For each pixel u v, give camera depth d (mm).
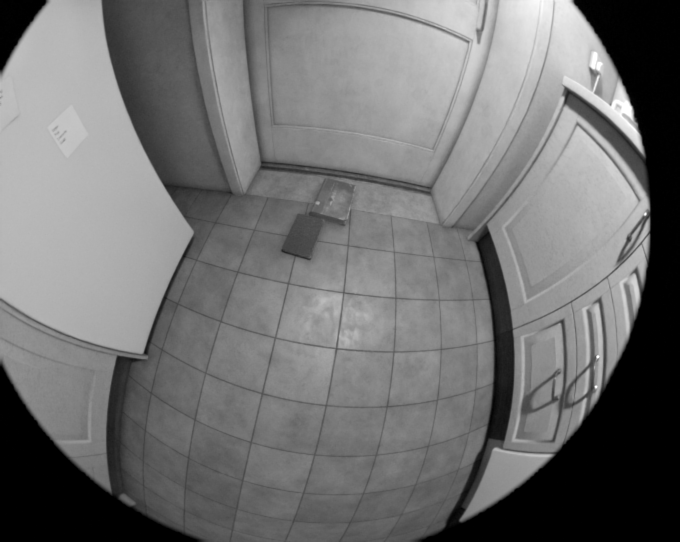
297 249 735
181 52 407
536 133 340
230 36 461
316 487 180
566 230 223
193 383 409
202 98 559
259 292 644
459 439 222
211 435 293
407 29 445
